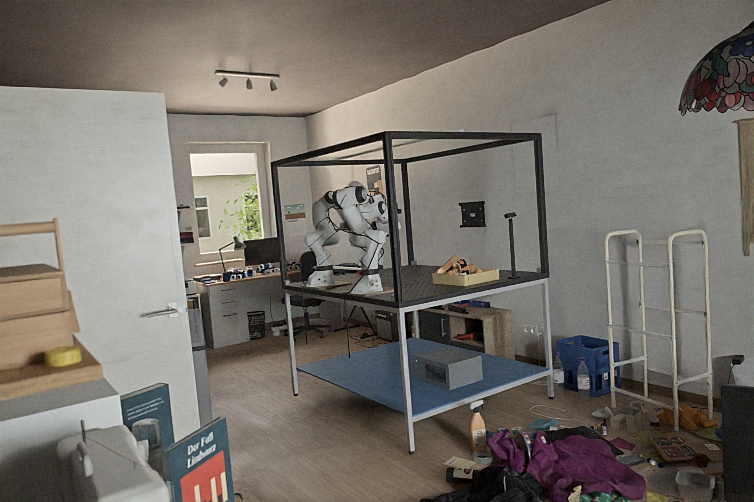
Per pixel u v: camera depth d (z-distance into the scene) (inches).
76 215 92.45
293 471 125.94
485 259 204.16
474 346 191.39
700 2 135.84
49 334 28.57
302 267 250.38
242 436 148.55
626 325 161.24
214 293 249.58
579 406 150.76
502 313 192.42
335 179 283.79
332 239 162.39
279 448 139.00
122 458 39.87
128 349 97.17
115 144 95.30
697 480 106.07
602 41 157.67
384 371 165.92
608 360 157.63
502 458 117.28
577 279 173.03
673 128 144.35
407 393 128.54
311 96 250.70
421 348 189.06
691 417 132.55
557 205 176.04
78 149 92.37
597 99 160.87
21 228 32.51
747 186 131.66
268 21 150.09
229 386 194.09
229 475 52.40
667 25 142.75
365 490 114.87
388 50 186.97
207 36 158.31
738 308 136.42
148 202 98.32
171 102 240.15
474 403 128.27
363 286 140.76
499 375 153.59
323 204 167.17
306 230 304.73
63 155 91.25
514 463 115.25
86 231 93.28
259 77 209.30
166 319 100.41
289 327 176.25
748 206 132.20
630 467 115.66
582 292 172.07
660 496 103.68
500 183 194.29
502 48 187.05
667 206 147.82
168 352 100.73
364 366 172.87
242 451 138.97
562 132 171.62
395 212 125.13
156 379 99.75
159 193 99.26
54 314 28.67
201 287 256.90
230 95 235.70
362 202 136.41
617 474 111.31
